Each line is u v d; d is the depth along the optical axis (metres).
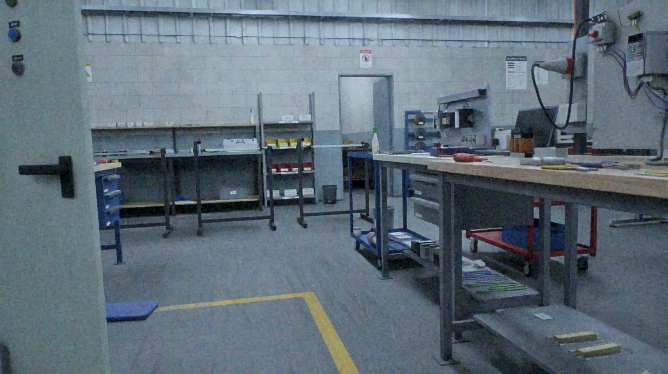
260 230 5.416
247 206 7.573
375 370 2.024
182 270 3.766
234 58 7.387
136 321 2.686
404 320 2.575
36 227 1.170
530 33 8.477
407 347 2.238
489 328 1.990
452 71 8.211
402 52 7.981
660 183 0.934
